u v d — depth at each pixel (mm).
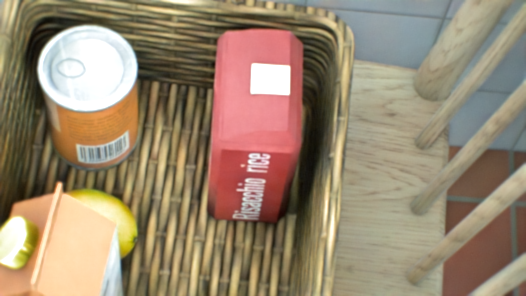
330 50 995
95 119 951
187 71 1055
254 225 1023
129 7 987
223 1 972
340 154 921
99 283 796
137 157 1042
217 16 986
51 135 1025
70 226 785
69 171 1032
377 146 1071
